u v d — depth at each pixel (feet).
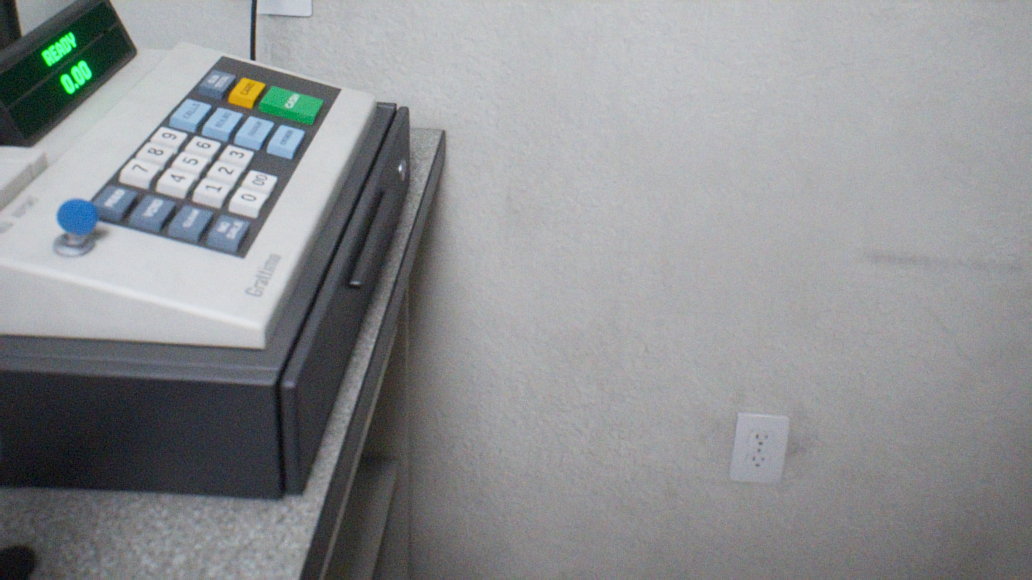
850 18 3.625
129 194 2.391
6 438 2.194
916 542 4.529
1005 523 4.452
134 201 2.394
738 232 3.995
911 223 3.928
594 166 3.925
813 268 4.035
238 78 3.083
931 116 3.751
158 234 2.332
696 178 3.915
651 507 4.562
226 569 2.074
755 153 3.857
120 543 2.126
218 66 3.116
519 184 3.977
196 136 2.735
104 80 2.961
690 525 4.586
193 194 2.502
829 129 3.798
